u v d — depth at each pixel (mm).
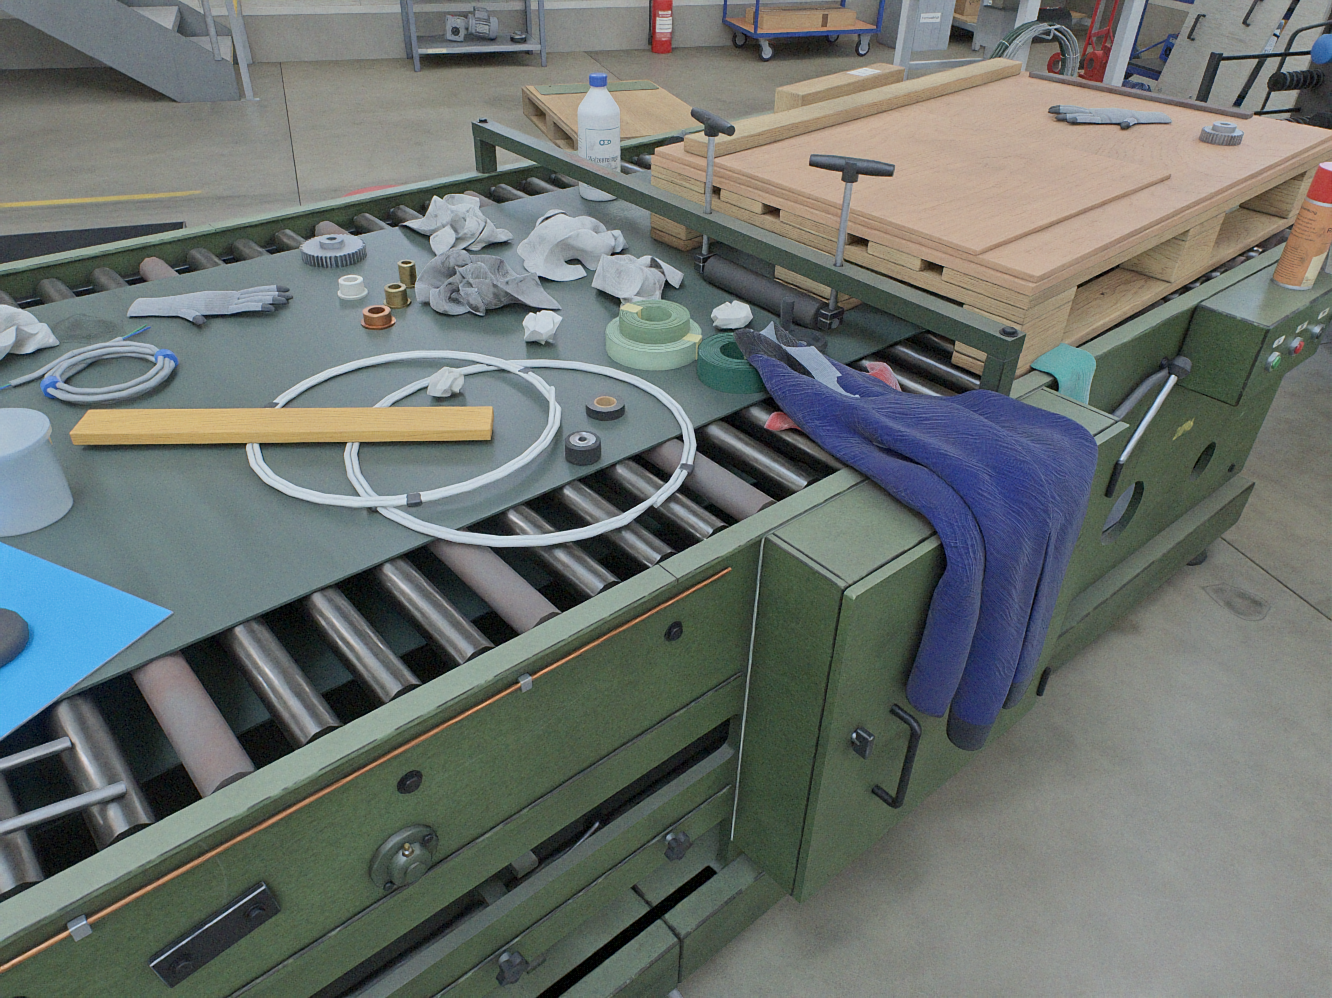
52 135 5158
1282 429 3011
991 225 1517
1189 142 1966
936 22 7584
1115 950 1611
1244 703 2070
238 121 5497
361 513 1167
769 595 1169
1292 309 1706
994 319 1442
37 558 1078
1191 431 2045
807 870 1338
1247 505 2671
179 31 6409
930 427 1223
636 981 1368
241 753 887
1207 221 1736
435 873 1013
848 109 2020
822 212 1611
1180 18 7745
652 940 1404
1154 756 1946
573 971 1363
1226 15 5430
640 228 1983
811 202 1621
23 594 1030
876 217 1542
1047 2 5320
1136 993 1554
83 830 1521
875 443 1254
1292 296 1752
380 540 1125
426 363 1482
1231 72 5237
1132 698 2072
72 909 745
